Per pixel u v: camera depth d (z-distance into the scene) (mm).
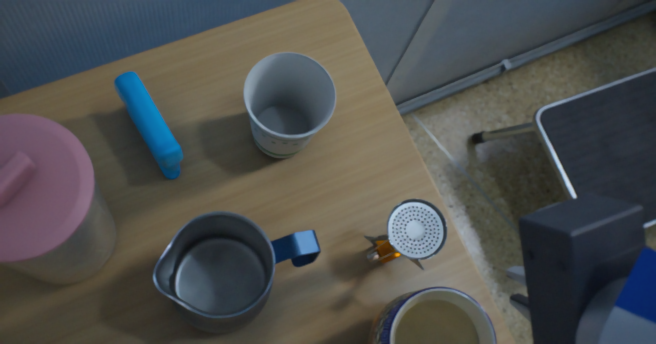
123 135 645
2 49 631
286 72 617
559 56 1633
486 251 1470
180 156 585
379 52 1101
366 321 630
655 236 1539
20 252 439
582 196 415
